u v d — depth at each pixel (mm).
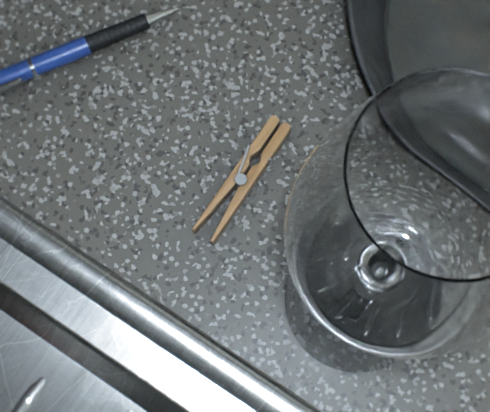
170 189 468
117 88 482
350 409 440
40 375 450
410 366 445
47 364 451
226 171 470
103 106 480
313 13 491
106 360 445
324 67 483
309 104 478
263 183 468
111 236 462
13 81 473
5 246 459
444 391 441
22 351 453
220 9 492
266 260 458
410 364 445
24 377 450
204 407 439
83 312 451
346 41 487
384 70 463
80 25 491
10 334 455
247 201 466
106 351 446
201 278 457
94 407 446
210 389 441
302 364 446
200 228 461
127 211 466
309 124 476
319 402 441
